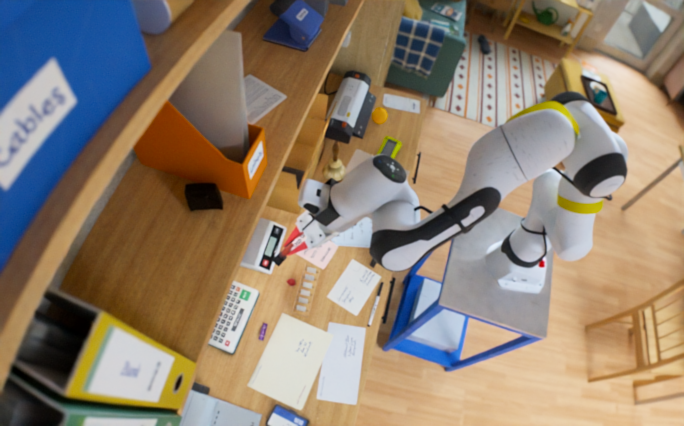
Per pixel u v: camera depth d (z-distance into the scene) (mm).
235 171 629
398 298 2018
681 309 1681
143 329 550
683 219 2646
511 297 1132
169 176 701
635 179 2781
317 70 907
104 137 290
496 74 3167
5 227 214
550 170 924
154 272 602
